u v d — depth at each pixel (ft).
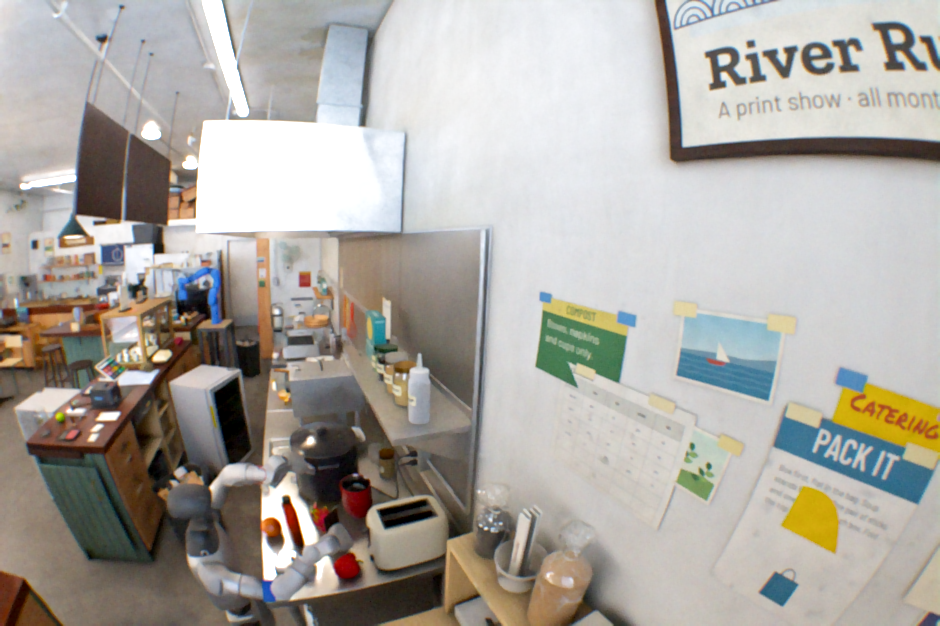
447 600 2.519
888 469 0.485
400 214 4.827
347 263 9.395
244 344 15.101
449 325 3.530
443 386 3.711
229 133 3.607
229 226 3.845
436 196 3.751
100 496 3.698
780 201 0.919
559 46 1.867
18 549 2.363
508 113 2.455
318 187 4.269
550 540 2.159
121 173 5.456
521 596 1.856
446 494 3.816
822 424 0.765
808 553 0.679
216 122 3.495
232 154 3.685
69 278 16.700
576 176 1.907
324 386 5.825
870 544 0.452
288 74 8.453
